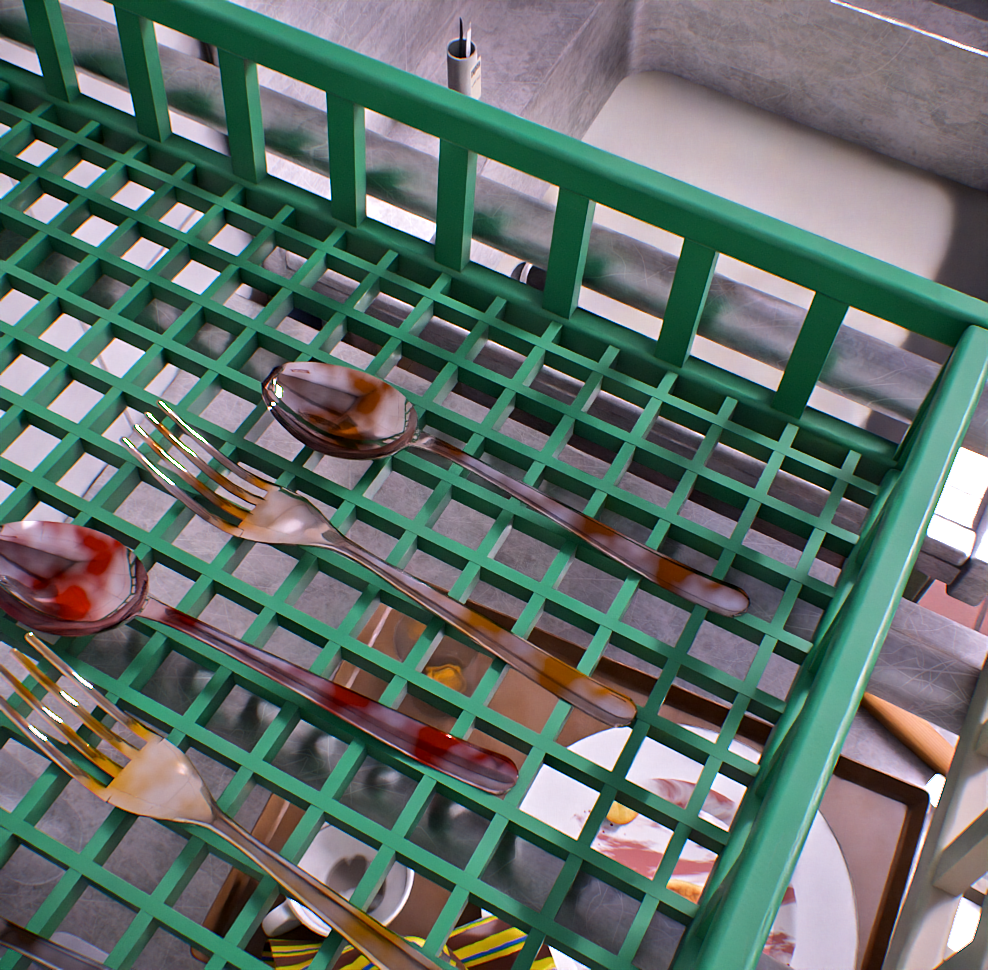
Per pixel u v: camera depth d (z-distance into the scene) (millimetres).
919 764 948
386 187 517
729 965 283
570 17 1305
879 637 335
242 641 395
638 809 393
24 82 558
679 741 402
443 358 485
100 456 456
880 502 458
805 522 453
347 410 464
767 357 482
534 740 397
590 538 435
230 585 422
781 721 406
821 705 322
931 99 1355
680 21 1434
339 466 1067
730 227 425
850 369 470
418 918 892
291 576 425
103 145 559
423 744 392
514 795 386
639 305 496
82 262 501
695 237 435
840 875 884
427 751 391
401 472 462
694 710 961
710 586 433
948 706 442
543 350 491
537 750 395
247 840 362
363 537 1035
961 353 396
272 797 915
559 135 442
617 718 401
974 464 1058
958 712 442
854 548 448
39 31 527
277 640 993
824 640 406
